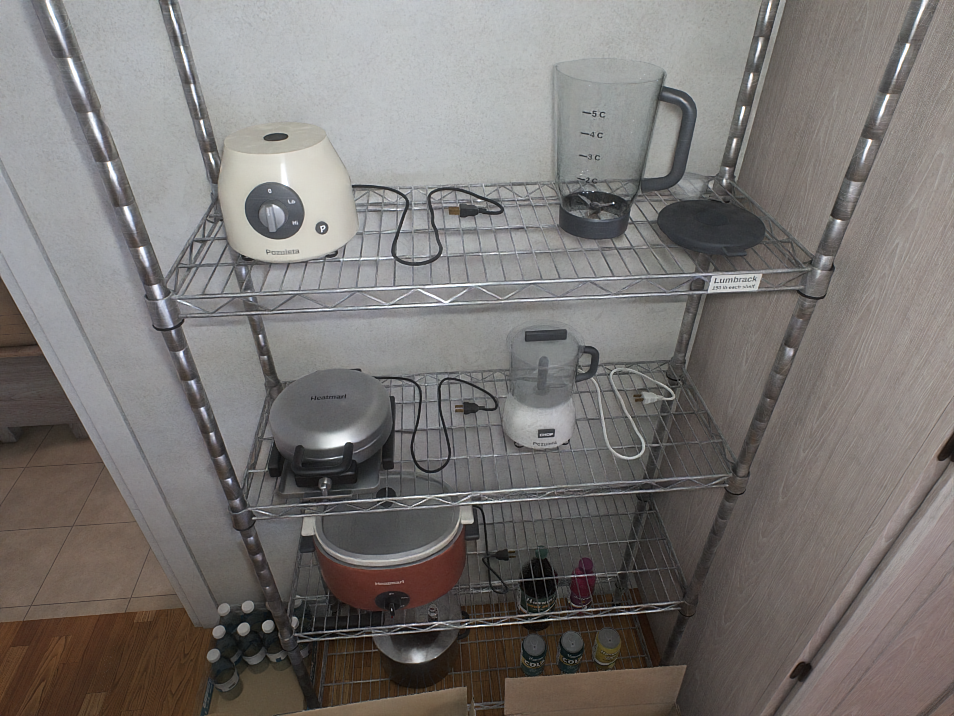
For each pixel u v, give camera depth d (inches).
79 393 50.48
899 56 26.00
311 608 73.43
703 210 35.51
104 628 73.84
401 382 53.78
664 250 47.95
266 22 35.98
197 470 58.19
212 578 68.89
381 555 47.05
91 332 47.83
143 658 71.00
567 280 31.43
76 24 35.19
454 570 51.21
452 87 39.13
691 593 51.54
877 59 30.42
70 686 68.51
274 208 29.42
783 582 41.50
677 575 55.70
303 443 39.69
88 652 71.54
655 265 48.72
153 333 48.40
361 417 40.87
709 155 43.48
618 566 74.82
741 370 45.67
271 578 45.13
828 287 35.12
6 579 78.99
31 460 95.23
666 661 58.70
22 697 67.58
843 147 33.23
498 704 61.79
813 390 37.04
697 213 35.26
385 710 50.19
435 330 50.68
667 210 35.71
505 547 70.29
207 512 61.98
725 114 41.78
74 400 51.22
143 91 37.65
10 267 43.17
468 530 51.55
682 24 38.07
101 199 41.51
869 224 31.58
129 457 55.40
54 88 37.11
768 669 44.09
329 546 47.75
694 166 43.89
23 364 89.31
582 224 34.44
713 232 33.36
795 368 38.78
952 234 26.60
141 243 27.97
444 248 46.11
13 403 93.48
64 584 78.45
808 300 33.42
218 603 71.99
